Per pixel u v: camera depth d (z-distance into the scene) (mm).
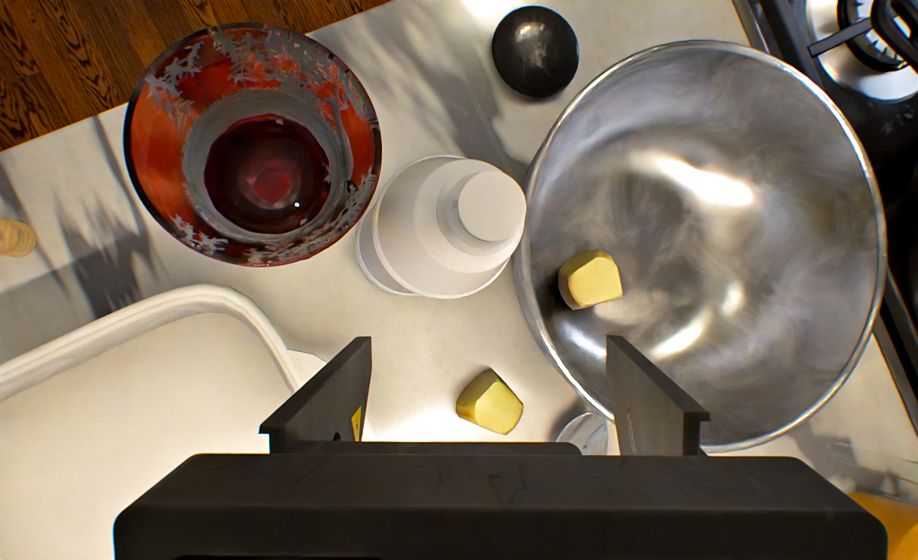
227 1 1251
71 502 351
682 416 112
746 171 441
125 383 359
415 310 409
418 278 267
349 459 96
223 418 372
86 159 363
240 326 375
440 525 80
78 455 353
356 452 108
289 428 109
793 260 434
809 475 88
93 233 363
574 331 430
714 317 454
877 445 497
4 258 352
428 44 414
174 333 366
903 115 546
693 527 79
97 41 1192
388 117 406
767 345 428
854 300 393
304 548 81
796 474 89
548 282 428
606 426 419
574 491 84
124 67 1203
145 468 361
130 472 359
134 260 368
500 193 215
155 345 363
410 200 244
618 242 444
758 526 78
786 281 436
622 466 92
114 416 357
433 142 413
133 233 369
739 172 444
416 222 238
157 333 363
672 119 430
